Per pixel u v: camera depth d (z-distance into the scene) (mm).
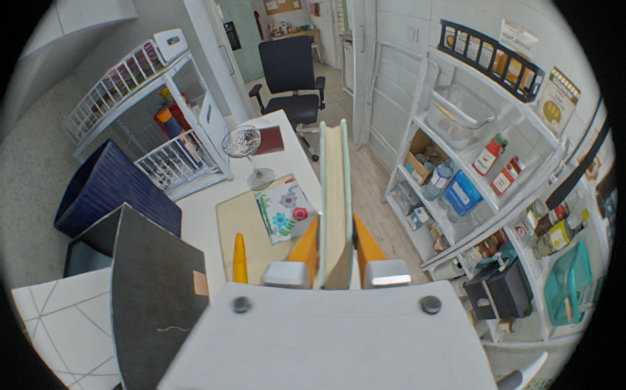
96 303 120
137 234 215
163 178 495
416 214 1027
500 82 266
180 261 301
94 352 68
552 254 241
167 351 159
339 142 133
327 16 2307
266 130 507
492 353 495
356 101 1412
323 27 2644
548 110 147
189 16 318
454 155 574
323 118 2148
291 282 60
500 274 386
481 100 504
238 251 362
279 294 50
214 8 598
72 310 73
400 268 58
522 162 395
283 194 454
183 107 311
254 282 349
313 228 110
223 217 450
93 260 220
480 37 243
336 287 108
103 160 221
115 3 116
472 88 521
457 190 660
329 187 126
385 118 1337
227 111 628
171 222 415
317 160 1715
